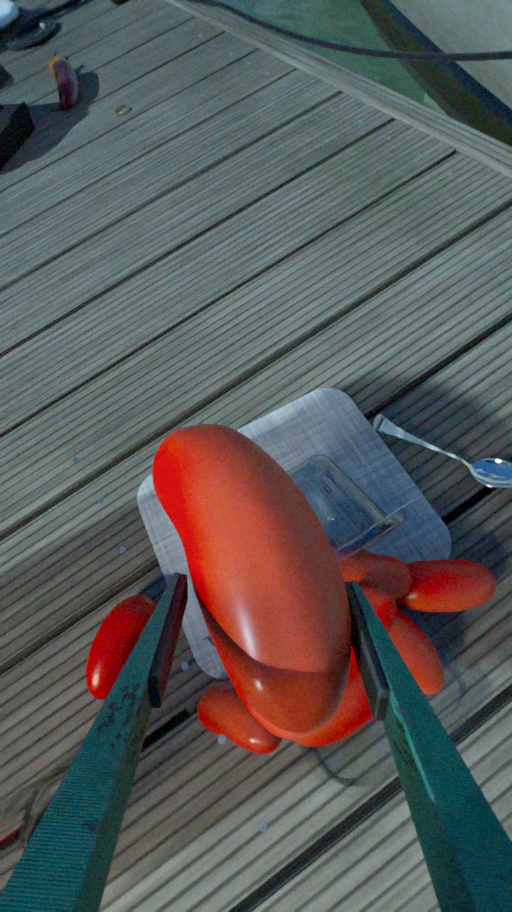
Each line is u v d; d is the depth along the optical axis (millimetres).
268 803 283
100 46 841
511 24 915
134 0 914
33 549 393
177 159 622
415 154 536
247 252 513
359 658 83
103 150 670
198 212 561
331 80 642
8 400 478
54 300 536
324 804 277
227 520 90
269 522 87
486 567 321
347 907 254
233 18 790
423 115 566
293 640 76
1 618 370
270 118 626
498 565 320
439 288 439
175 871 276
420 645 269
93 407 452
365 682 79
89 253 564
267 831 277
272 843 274
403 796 272
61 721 326
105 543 383
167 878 275
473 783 55
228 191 569
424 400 388
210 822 284
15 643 359
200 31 791
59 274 557
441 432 372
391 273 459
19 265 580
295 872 268
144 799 296
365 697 262
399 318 432
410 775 60
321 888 260
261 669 75
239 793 288
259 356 442
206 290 497
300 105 627
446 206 487
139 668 72
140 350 475
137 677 70
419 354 410
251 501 90
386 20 1635
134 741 63
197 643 331
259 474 97
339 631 80
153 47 796
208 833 282
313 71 662
